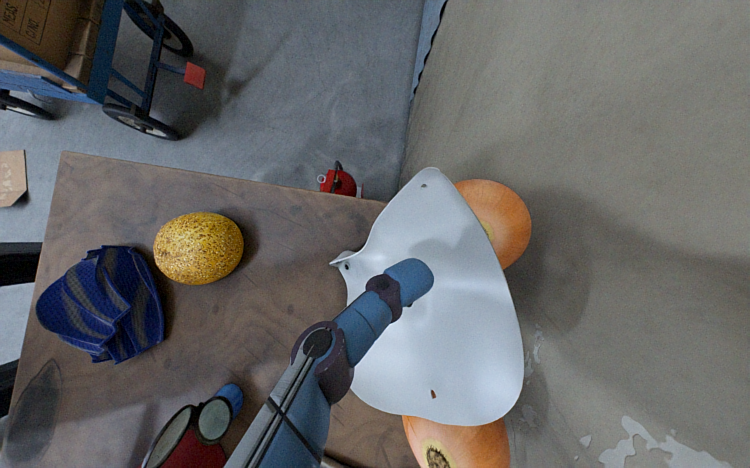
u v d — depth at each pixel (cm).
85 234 17.2
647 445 8.0
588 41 13.0
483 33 28.8
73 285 14.0
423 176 7.7
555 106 14.8
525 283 15.0
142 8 68.2
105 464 16.8
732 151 7.1
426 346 12.6
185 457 15.1
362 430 17.4
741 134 7.0
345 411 17.4
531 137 16.6
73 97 58.4
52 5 51.0
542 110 15.9
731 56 7.4
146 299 16.7
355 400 17.4
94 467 16.7
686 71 8.5
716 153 7.4
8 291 91.0
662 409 7.8
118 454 16.8
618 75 11.0
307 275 17.6
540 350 13.0
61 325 13.5
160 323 16.5
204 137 95.0
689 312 7.5
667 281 8.1
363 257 14.3
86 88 56.6
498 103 22.2
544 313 13.2
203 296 17.3
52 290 14.1
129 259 16.7
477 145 25.5
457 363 10.7
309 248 17.7
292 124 96.2
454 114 35.4
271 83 96.5
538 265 14.1
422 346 12.9
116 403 16.9
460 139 31.1
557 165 13.9
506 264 11.0
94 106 94.0
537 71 17.1
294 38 97.3
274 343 17.4
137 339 16.0
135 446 16.9
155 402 17.0
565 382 11.3
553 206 13.7
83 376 16.9
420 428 11.5
